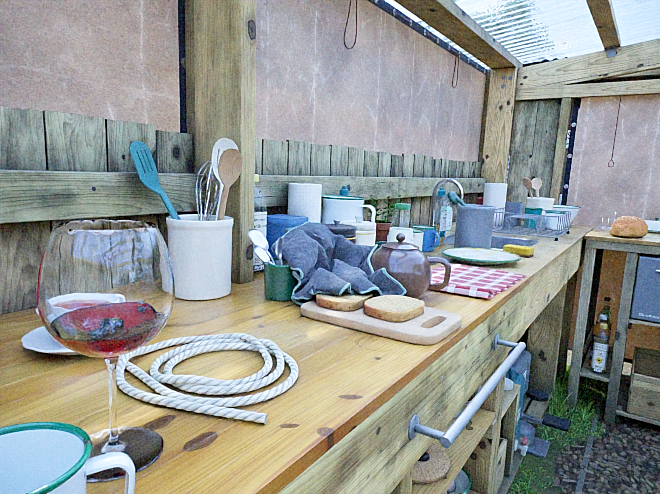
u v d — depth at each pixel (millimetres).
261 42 1358
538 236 2134
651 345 2822
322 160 1618
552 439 2248
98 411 538
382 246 1057
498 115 3021
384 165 1996
